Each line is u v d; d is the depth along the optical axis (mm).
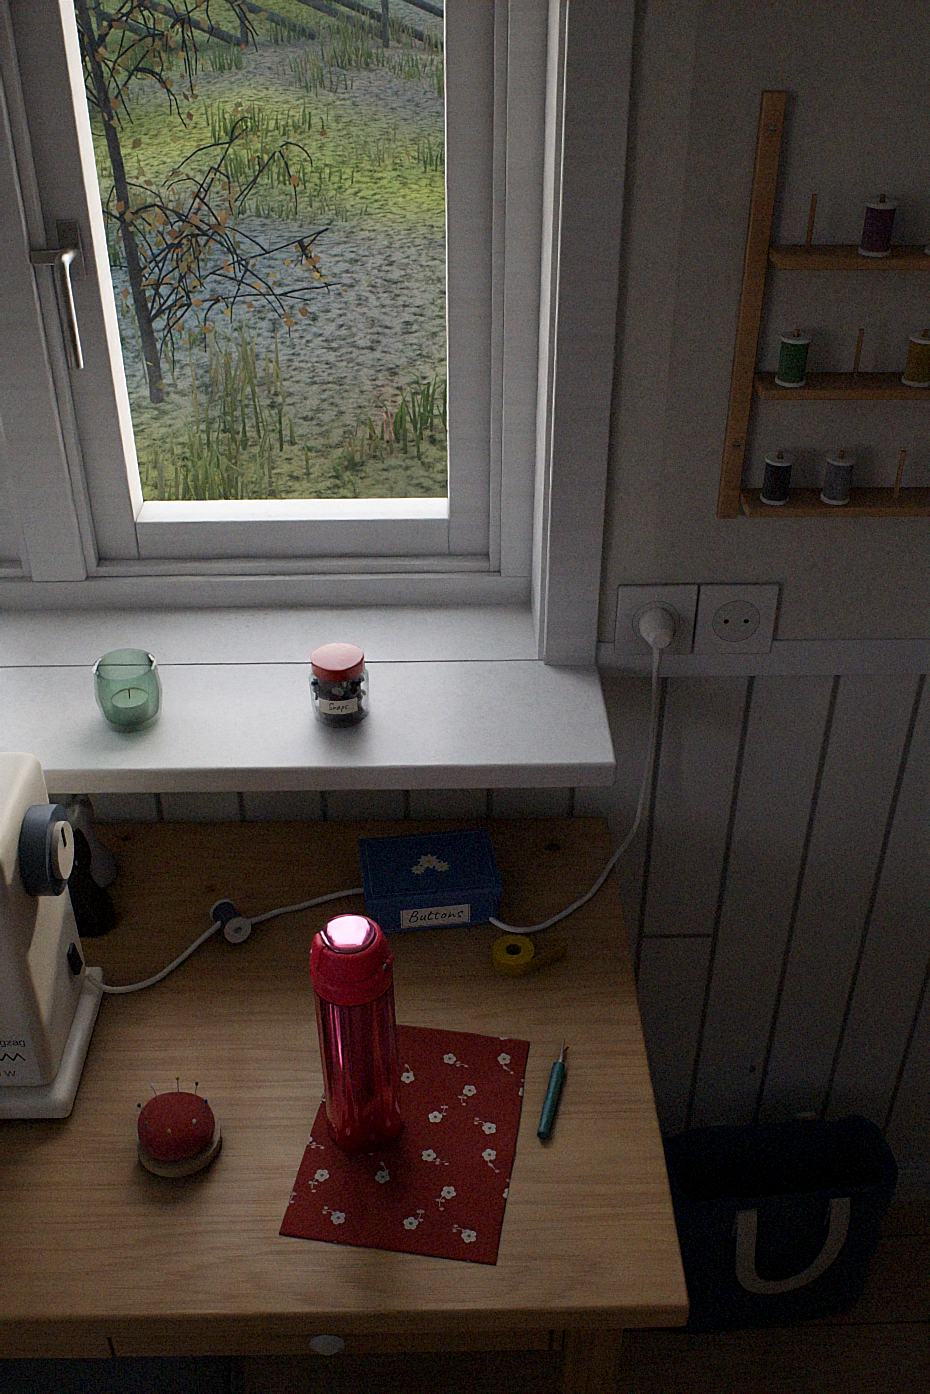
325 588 1529
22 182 1285
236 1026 1277
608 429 1289
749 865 1617
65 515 1470
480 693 1391
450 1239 1086
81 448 1461
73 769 1283
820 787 1553
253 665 1436
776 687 1474
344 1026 1067
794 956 1704
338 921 1066
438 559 1535
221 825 1528
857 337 1255
